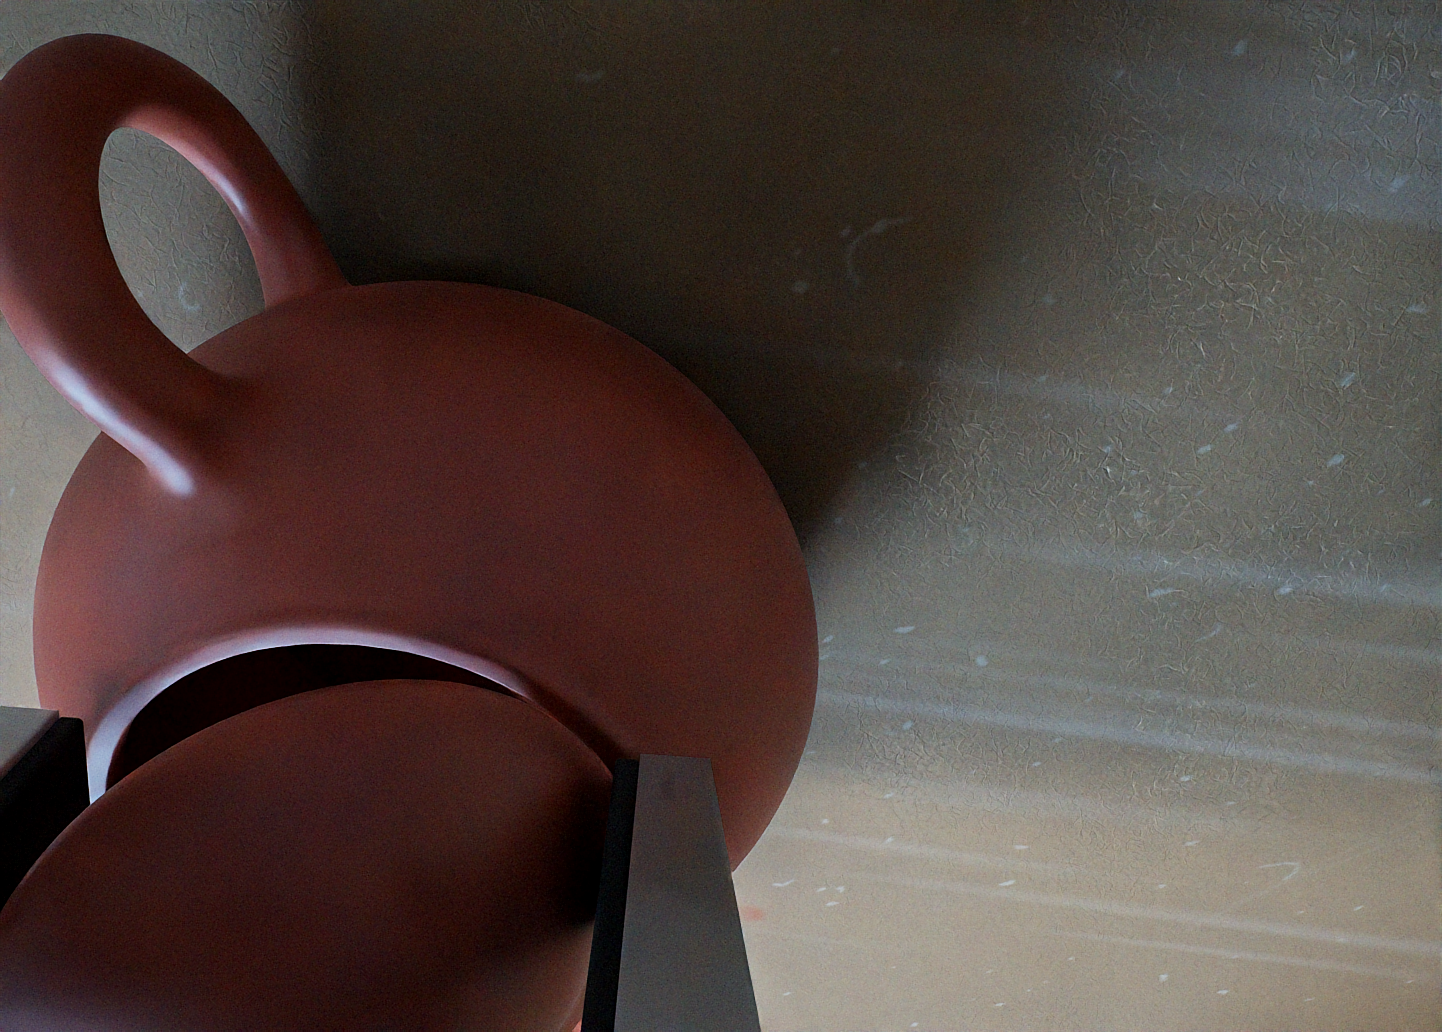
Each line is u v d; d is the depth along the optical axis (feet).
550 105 0.428
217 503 0.352
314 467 0.353
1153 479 0.498
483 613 0.346
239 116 0.406
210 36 0.420
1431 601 0.524
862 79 0.420
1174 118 0.423
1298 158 0.428
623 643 0.361
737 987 0.267
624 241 0.453
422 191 0.446
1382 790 0.582
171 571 0.354
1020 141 0.429
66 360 0.313
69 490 0.400
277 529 0.348
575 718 0.354
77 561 0.378
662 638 0.368
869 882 0.627
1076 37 0.410
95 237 0.316
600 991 0.267
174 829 0.289
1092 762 0.579
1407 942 0.636
